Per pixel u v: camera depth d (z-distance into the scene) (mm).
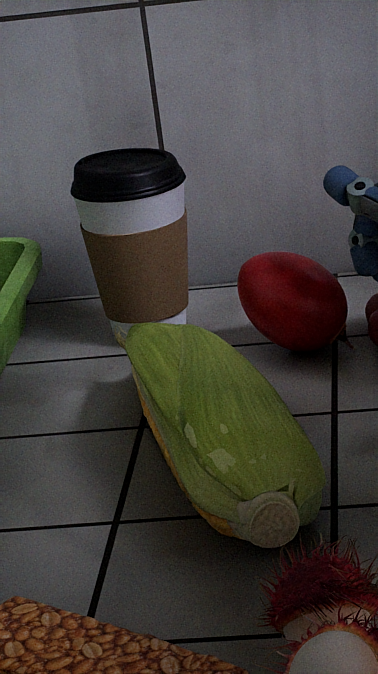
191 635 612
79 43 940
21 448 793
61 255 993
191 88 944
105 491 736
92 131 960
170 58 938
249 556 663
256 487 636
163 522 701
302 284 836
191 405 663
